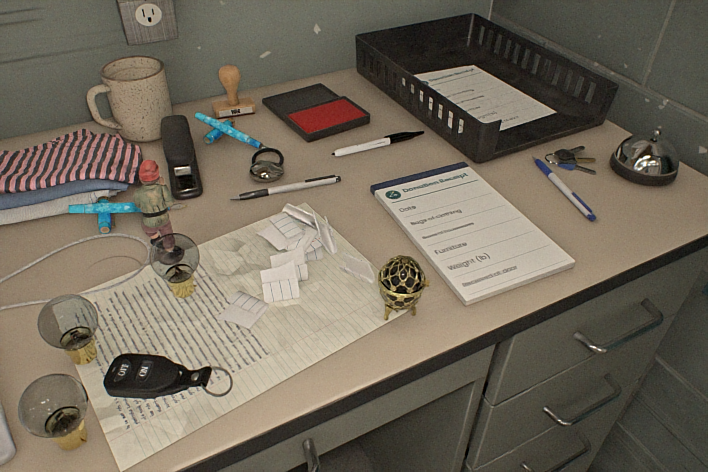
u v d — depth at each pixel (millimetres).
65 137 788
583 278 601
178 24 821
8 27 723
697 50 751
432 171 735
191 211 675
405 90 860
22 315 545
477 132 736
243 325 537
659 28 790
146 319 543
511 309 564
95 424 458
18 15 721
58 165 699
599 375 814
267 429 459
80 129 810
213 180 726
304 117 830
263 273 563
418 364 513
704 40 739
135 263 604
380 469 1114
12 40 734
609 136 833
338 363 509
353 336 533
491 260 607
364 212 681
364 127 839
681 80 782
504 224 654
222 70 812
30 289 572
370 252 625
